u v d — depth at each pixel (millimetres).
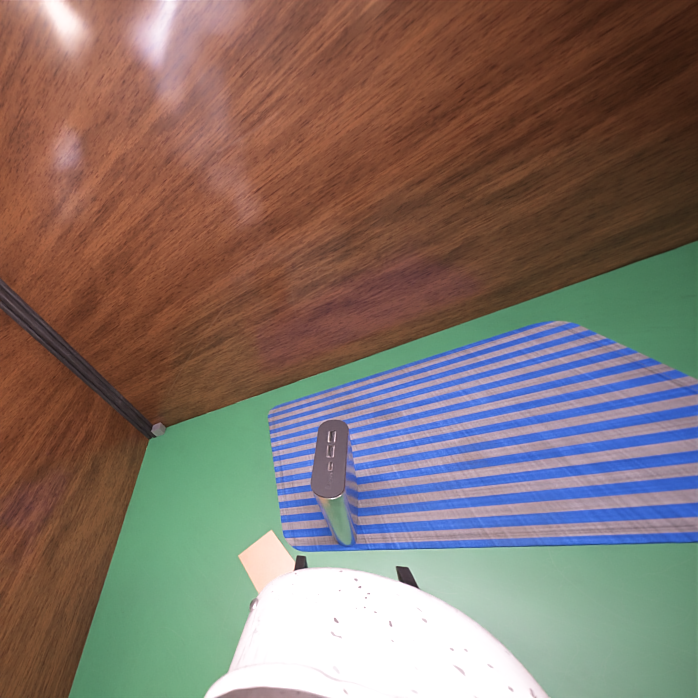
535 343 306
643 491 197
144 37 221
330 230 312
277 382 511
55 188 308
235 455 468
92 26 219
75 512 435
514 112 231
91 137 271
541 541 209
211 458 498
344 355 447
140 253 354
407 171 267
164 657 315
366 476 316
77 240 350
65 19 218
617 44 201
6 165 296
